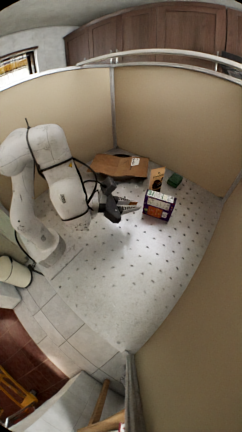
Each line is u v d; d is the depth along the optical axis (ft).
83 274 1.633
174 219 2.108
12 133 0.667
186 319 0.868
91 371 2.238
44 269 1.603
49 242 1.489
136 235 1.956
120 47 1.920
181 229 2.005
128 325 1.285
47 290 3.664
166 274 1.635
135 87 1.858
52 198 0.927
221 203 2.316
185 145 2.193
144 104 2.061
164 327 1.117
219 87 1.066
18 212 1.014
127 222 2.078
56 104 1.591
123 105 2.326
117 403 1.268
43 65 2.507
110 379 2.099
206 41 0.851
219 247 1.309
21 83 0.901
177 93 1.552
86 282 1.575
